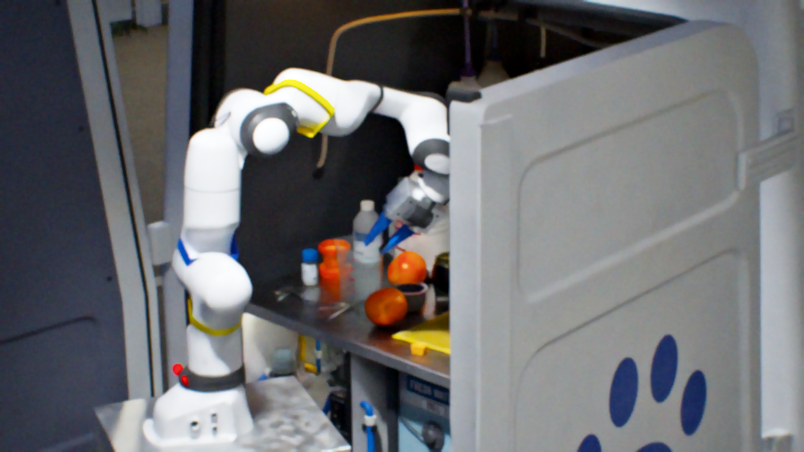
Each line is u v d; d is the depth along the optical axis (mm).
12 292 4080
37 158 4039
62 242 4139
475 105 2344
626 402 2799
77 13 4032
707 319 2951
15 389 4162
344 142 4641
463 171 2379
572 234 2568
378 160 4765
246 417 3691
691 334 2919
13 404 4168
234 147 3510
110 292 4266
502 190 2380
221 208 3514
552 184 2501
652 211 2729
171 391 3677
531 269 2504
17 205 4033
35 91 3993
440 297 4400
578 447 2715
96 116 4133
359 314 4317
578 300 2607
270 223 4541
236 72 4272
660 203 2742
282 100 3508
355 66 4571
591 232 2606
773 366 3239
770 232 3170
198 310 3552
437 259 4359
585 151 2549
